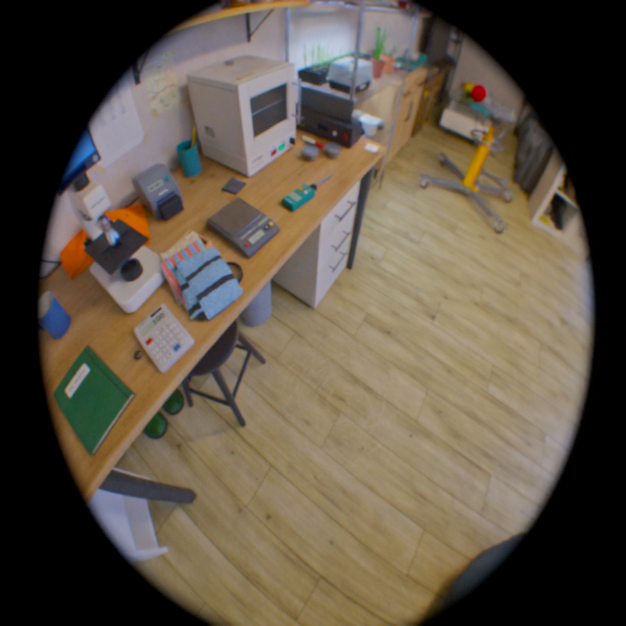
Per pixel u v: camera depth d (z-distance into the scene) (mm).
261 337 1482
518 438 1245
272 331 1507
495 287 1800
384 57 1490
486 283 1813
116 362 569
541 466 1161
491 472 1159
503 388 1394
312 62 1323
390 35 2100
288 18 1078
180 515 1009
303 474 1137
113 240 548
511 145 3351
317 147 1142
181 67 839
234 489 1085
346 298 1663
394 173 2510
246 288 703
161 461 1113
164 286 692
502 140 3395
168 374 565
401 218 2131
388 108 1914
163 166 803
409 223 2104
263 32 1059
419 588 911
